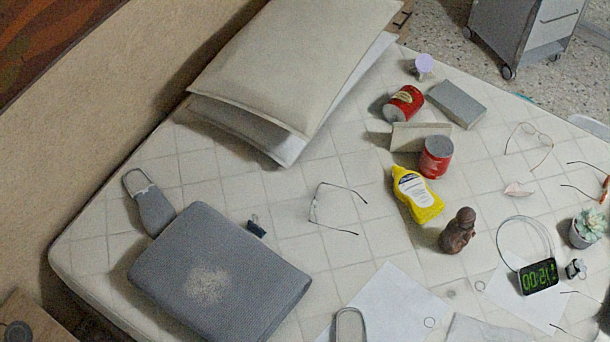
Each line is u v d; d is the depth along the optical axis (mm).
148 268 1255
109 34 1297
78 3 1109
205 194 1490
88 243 1384
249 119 1526
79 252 1367
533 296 1316
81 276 1328
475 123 1668
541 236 1426
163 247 1292
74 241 1386
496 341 1228
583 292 1318
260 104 1418
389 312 1296
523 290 1303
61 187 1383
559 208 1482
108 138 1493
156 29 1468
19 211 1253
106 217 1436
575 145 1628
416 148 1578
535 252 1396
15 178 1195
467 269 1367
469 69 2642
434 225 1446
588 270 1358
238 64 1447
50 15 1047
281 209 1468
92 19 1178
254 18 1584
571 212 1474
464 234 1327
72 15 1110
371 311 1297
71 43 1151
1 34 941
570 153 1607
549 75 2650
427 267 1371
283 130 1506
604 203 1493
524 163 1578
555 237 1423
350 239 1418
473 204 1488
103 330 1803
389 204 1484
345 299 1316
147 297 1301
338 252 1394
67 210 1448
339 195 1498
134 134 1606
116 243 1389
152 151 1575
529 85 2595
